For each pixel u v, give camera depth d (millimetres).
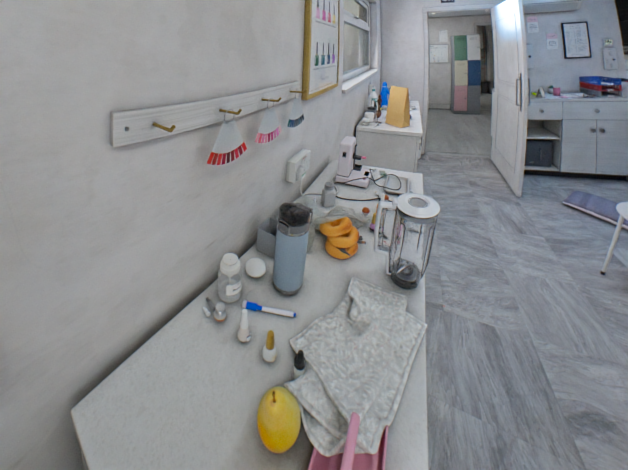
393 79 3121
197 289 396
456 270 897
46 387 137
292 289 390
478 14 4662
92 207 275
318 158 1084
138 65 394
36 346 150
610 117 1294
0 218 175
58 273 205
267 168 703
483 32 6453
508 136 1787
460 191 1695
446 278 863
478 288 749
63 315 188
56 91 272
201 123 482
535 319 518
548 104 1679
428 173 2152
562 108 1587
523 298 623
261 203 658
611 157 1209
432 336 583
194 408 168
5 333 133
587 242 769
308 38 978
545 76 2004
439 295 772
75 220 249
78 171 273
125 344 237
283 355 253
